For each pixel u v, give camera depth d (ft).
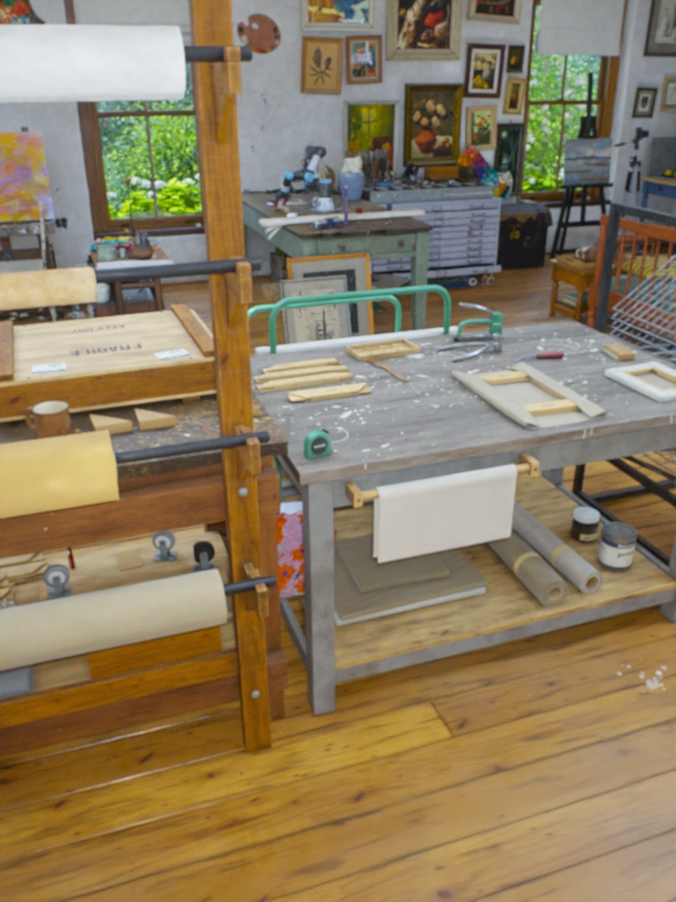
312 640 7.128
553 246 25.061
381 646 7.607
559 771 6.893
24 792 6.700
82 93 4.184
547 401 7.626
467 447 6.716
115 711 6.603
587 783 6.772
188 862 6.103
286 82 21.767
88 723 6.561
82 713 6.501
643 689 7.807
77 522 5.814
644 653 8.294
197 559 8.208
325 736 7.271
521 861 6.099
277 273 22.313
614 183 26.425
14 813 6.506
